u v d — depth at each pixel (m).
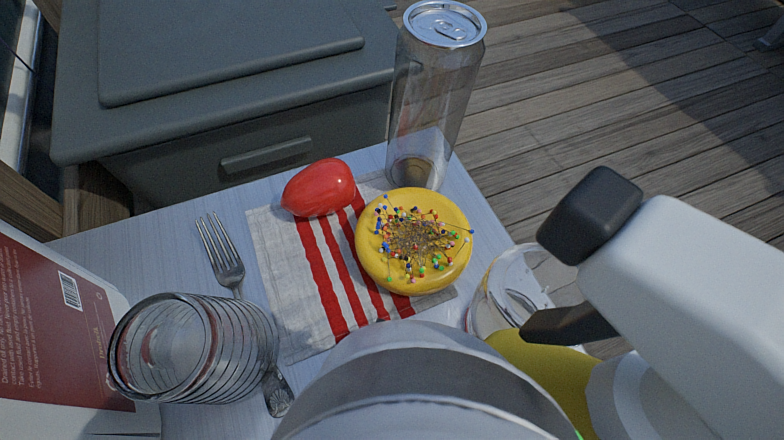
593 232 0.077
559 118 1.701
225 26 0.553
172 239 0.355
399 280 0.303
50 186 1.289
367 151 0.417
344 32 0.550
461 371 0.071
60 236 0.489
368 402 0.063
